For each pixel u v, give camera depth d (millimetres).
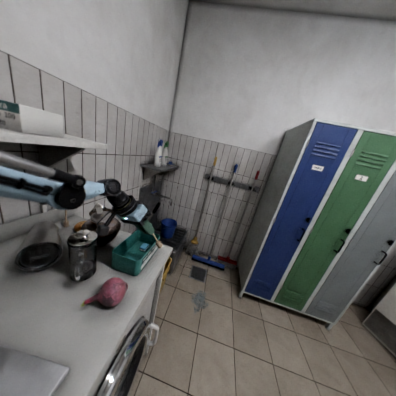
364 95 1276
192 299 1373
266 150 1540
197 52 1441
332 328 1414
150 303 756
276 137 1491
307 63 1297
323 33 1228
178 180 1822
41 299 389
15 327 328
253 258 1389
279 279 1344
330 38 1227
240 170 1643
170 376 885
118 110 891
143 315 684
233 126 1545
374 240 1102
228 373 954
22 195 228
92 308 395
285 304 1398
